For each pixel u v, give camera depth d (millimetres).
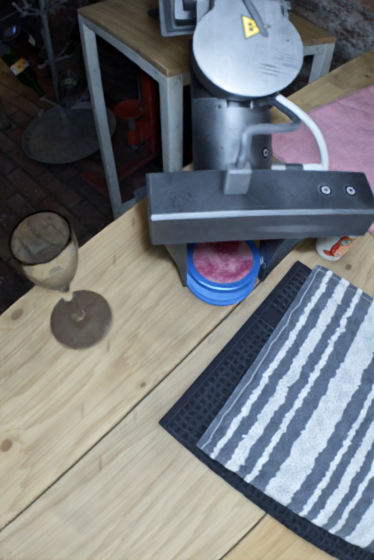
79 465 309
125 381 343
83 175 1557
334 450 302
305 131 490
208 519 290
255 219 205
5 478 300
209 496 299
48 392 337
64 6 1489
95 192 1555
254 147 263
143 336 362
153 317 371
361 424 311
